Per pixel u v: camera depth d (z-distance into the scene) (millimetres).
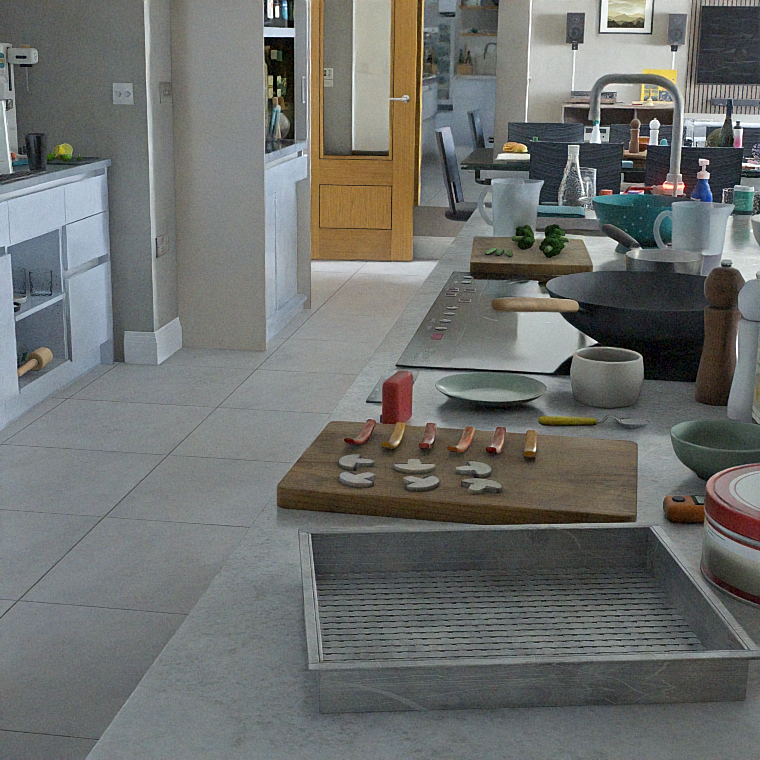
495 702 935
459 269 2704
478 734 901
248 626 1061
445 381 1757
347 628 1056
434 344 2024
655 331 1889
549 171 6540
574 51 12375
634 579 1159
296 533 1260
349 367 5648
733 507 1123
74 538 3699
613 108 12448
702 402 1728
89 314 5327
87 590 3356
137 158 5443
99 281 5418
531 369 1880
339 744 886
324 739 892
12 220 4566
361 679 921
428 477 1343
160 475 4236
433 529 1166
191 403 5065
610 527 1177
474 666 916
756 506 1124
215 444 4564
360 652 1015
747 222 3465
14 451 4457
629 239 2546
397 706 929
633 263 2415
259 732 900
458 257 2851
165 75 5592
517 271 2659
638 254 2501
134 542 3676
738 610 1104
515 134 7954
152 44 5407
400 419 1590
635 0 12176
